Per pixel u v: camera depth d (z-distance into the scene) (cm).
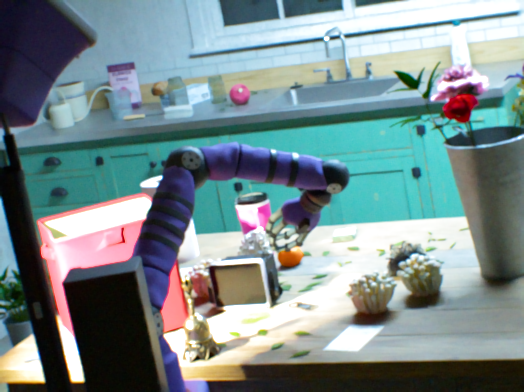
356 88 598.4
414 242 338.6
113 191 610.5
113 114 619.2
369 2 808.7
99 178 611.4
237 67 632.4
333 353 271.9
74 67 669.4
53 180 622.0
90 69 666.0
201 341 282.1
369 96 596.8
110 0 649.7
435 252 326.9
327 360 268.7
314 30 611.9
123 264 234.2
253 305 309.4
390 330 278.9
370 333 279.1
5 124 236.5
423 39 591.7
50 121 658.0
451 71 302.4
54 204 625.9
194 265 356.3
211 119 575.8
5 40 231.0
